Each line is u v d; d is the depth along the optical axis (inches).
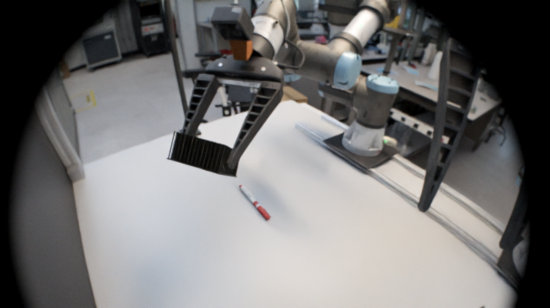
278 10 12.92
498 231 20.69
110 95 125.30
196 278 16.95
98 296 15.52
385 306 15.93
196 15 122.88
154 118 103.67
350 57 13.86
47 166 17.37
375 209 22.39
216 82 13.41
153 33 173.34
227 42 144.80
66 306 11.04
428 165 6.62
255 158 27.36
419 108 109.70
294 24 14.45
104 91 130.56
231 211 21.54
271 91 12.22
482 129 77.45
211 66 13.14
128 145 87.94
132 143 88.94
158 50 183.82
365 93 22.98
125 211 21.08
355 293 16.57
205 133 30.91
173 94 123.80
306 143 30.02
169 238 19.24
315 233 20.15
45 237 12.26
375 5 14.51
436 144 6.10
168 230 19.80
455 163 88.74
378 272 17.77
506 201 74.65
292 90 78.69
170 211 21.28
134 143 88.94
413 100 54.32
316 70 15.34
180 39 124.60
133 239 19.01
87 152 84.72
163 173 24.96
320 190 23.95
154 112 108.06
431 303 16.05
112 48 162.22
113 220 20.29
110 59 167.04
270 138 30.54
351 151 27.17
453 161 89.66
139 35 169.57
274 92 12.22
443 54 5.88
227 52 143.51
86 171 25.00
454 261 18.55
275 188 23.92
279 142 29.94
